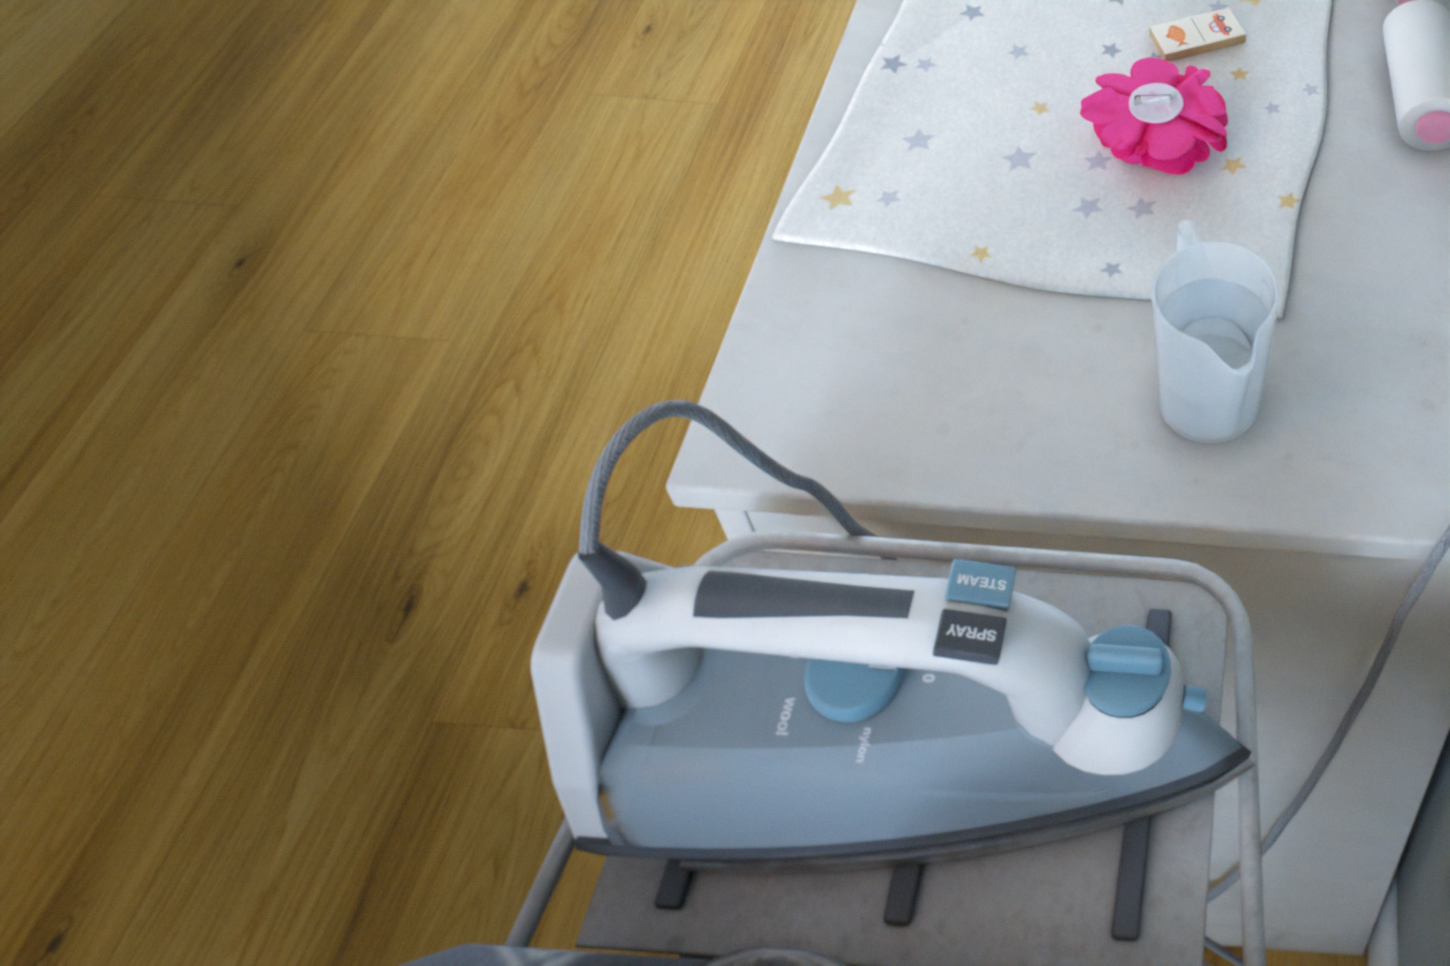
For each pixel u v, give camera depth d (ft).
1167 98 3.066
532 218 6.410
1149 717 1.931
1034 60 3.300
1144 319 2.810
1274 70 3.327
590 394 5.791
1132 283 2.852
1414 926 3.918
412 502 5.412
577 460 5.579
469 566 5.249
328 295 6.049
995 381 2.686
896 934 2.012
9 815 4.569
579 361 5.898
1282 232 2.971
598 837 1.989
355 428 5.616
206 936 4.368
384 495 5.425
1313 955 4.523
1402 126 3.121
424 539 5.311
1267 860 3.902
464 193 6.487
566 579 1.902
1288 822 3.476
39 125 6.611
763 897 2.034
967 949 2.005
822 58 7.255
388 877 4.513
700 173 6.661
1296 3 3.497
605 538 5.359
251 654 4.974
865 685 1.960
